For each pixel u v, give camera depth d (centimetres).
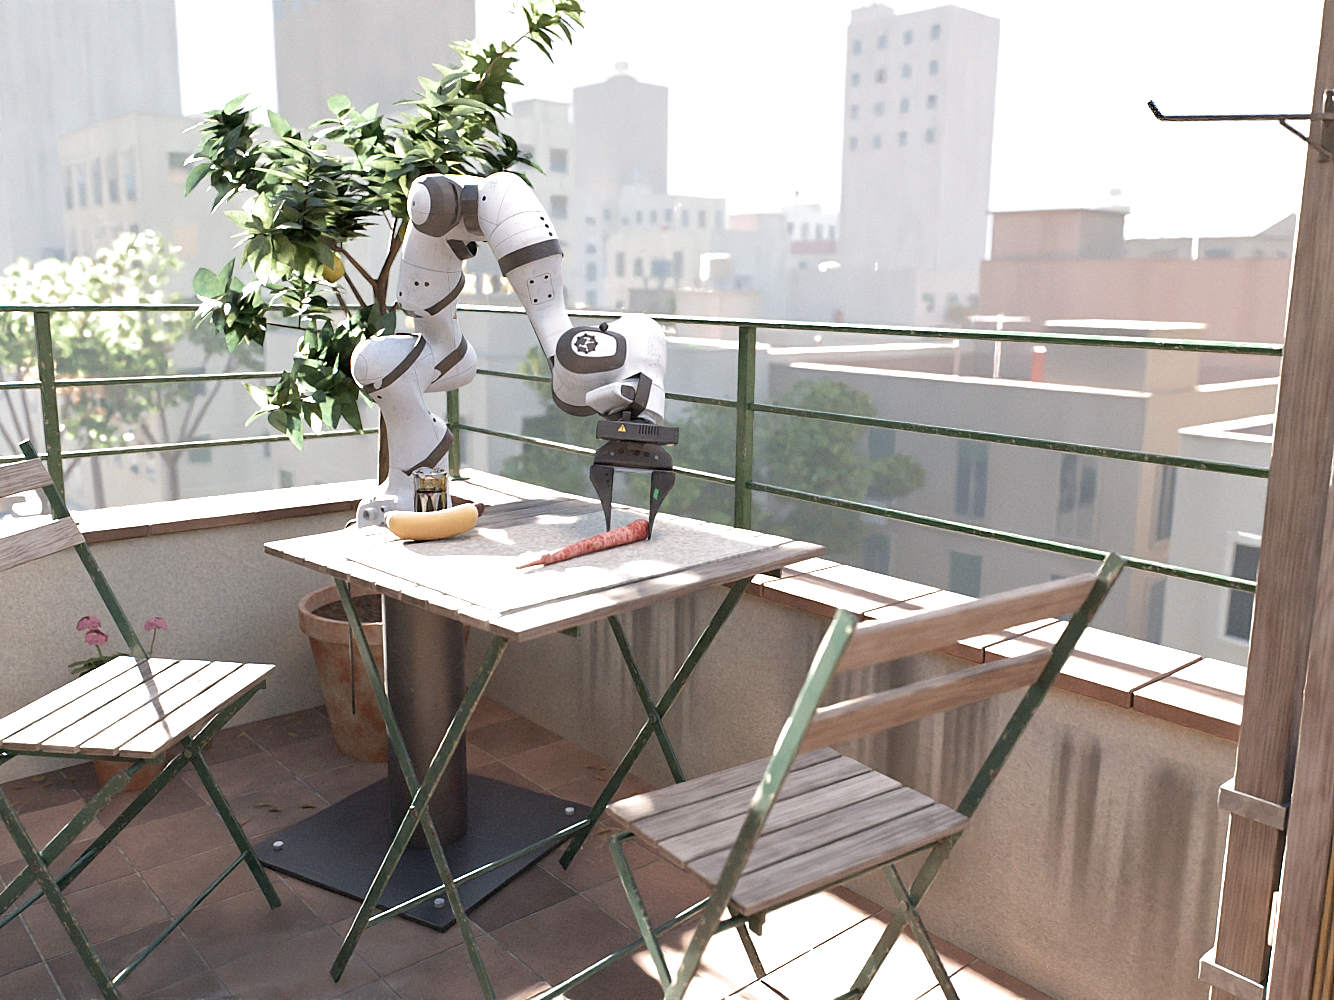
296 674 290.7
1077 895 173.5
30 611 246.9
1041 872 178.0
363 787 248.6
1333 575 129.7
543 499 203.2
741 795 143.5
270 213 211.0
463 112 220.9
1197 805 157.5
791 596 210.3
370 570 151.5
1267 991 145.9
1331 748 131.9
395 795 219.4
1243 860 145.2
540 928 195.4
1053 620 194.7
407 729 215.2
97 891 204.9
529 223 179.8
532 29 249.8
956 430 192.0
